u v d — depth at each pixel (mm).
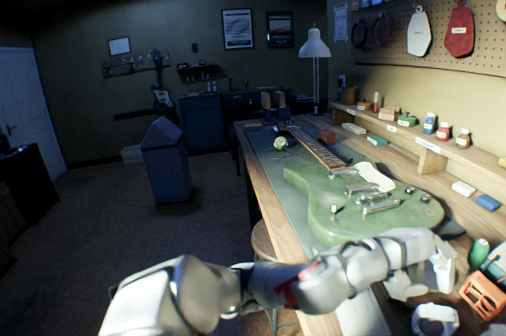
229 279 261
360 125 1305
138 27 2893
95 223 2076
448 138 686
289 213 598
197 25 3056
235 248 1745
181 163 2233
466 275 357
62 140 3281
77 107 3143
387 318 319
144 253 1710
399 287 266
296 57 3508
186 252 1721
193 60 3256
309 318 342
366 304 348
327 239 466
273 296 272
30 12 2355
